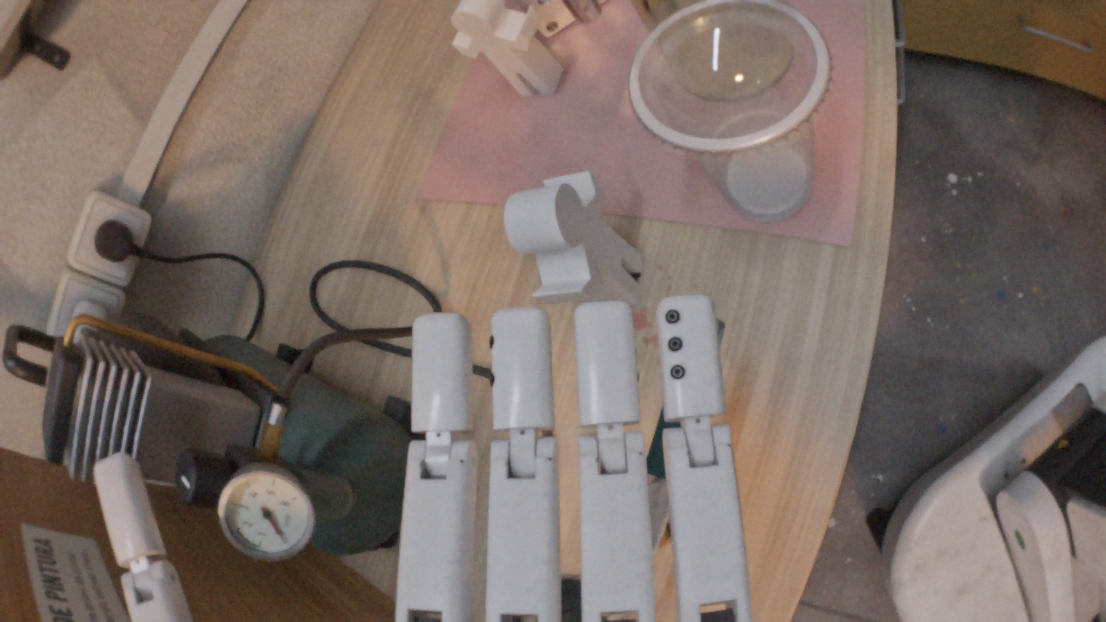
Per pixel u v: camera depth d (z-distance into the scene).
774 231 0.299
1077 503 0.268
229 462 0.229
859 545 0.805
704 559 0.100
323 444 0.286
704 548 0.101
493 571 0.104
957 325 0.816
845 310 0.267
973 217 0.839
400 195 0.482
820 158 0.295
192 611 0.222
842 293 0.270
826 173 0.291
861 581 0.779
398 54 0.574
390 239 0.471
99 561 0.206
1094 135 0.670
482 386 0.374
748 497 0.266
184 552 0.281
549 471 0.116
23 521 0.179
